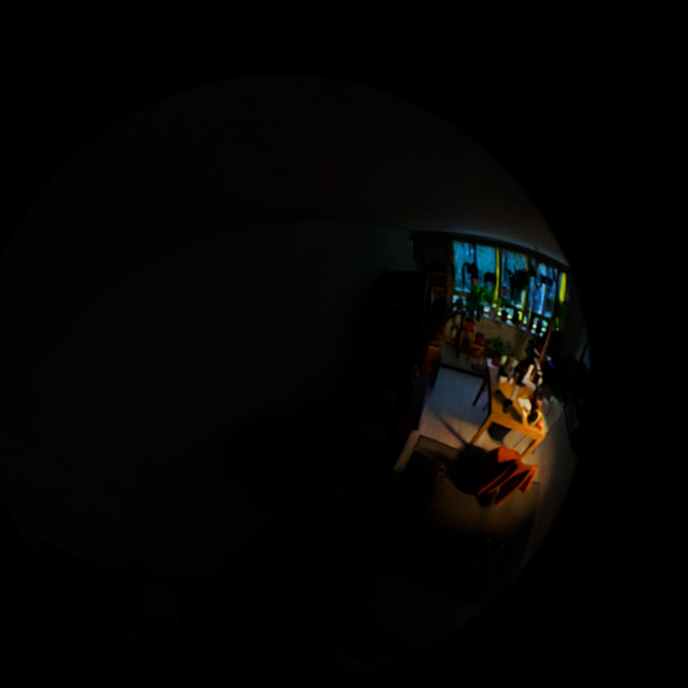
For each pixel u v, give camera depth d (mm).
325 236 747
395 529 1182
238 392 694
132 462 453
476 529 638
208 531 778
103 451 372
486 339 2144
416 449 1772
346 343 1130
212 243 450
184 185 142
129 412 429
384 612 450
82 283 197
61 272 104
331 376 1111
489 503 735
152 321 419
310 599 833
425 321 1232
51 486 184
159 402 495
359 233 933
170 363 492
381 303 1199
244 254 535
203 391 594
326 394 1130
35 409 171
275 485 475
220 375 623
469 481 1097
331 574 1031
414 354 1152
